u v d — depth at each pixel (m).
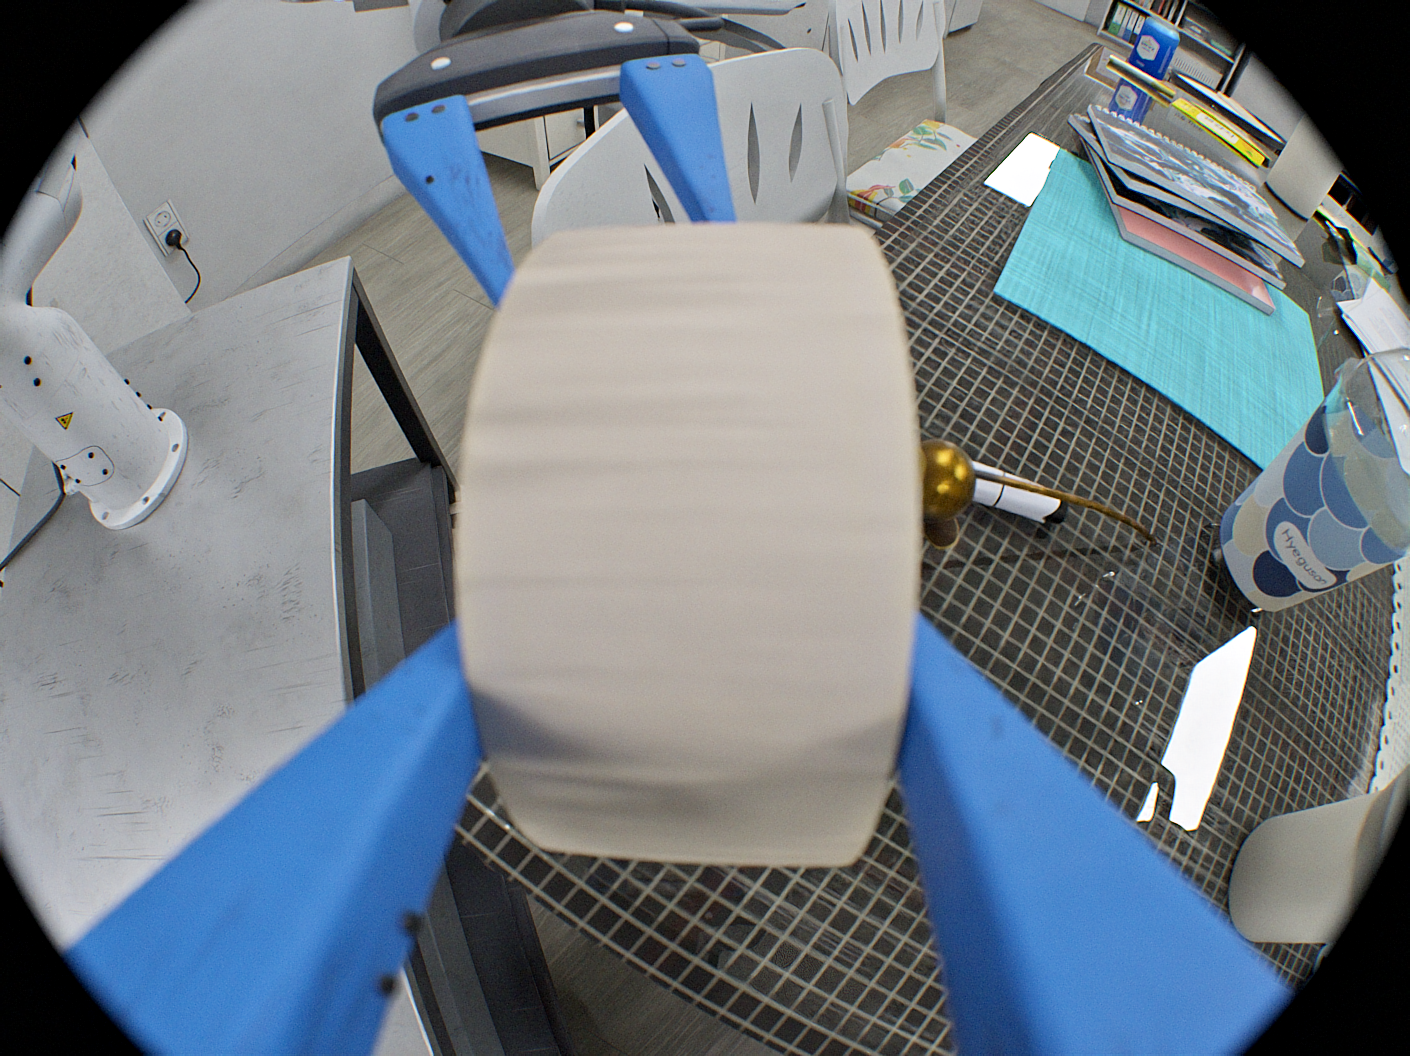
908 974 0.210
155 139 0.795
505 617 0.071
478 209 0.148
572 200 0.337
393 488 0.861
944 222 0.394
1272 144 0.780
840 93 0.484
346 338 0.536
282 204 1.206
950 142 0.866
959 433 0.318
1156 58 0.621
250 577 0.414
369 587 0.693
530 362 0.074
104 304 0.696
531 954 0.633
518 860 0.225
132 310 0.755
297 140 1.113
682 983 0.206
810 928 0.219
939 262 0.375
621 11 0.193
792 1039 0.196
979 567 0.286
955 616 0.276
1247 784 0.239
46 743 0.338
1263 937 0.181
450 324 1.280
